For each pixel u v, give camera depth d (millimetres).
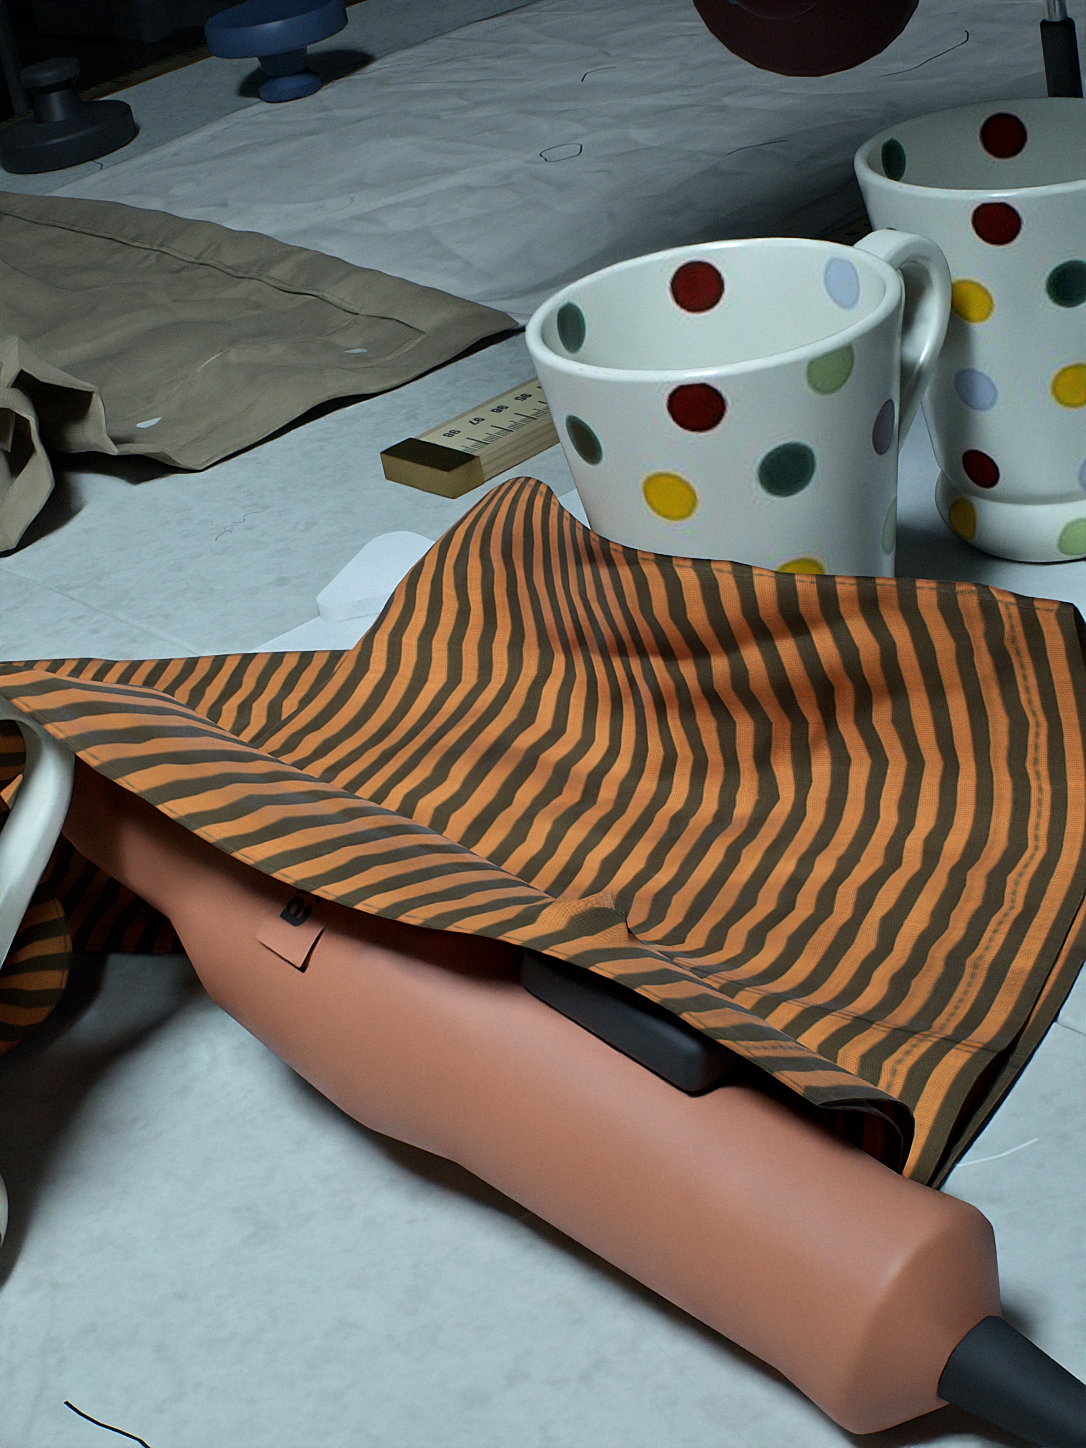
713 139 993
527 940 376
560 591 552
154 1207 448
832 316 537
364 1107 412
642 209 923
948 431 601
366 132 1100
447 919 384
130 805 455
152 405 825
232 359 829
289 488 741
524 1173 387
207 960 431
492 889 402
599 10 1243
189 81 1271
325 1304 417
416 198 989
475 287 873
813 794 524
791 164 944
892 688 507
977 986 460
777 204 900
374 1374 399
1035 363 572
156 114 1217
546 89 1113
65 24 5957
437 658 584
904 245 541
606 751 553
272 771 433
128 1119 474
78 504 762
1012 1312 385
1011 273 558
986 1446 360
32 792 439
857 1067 430
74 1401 404
